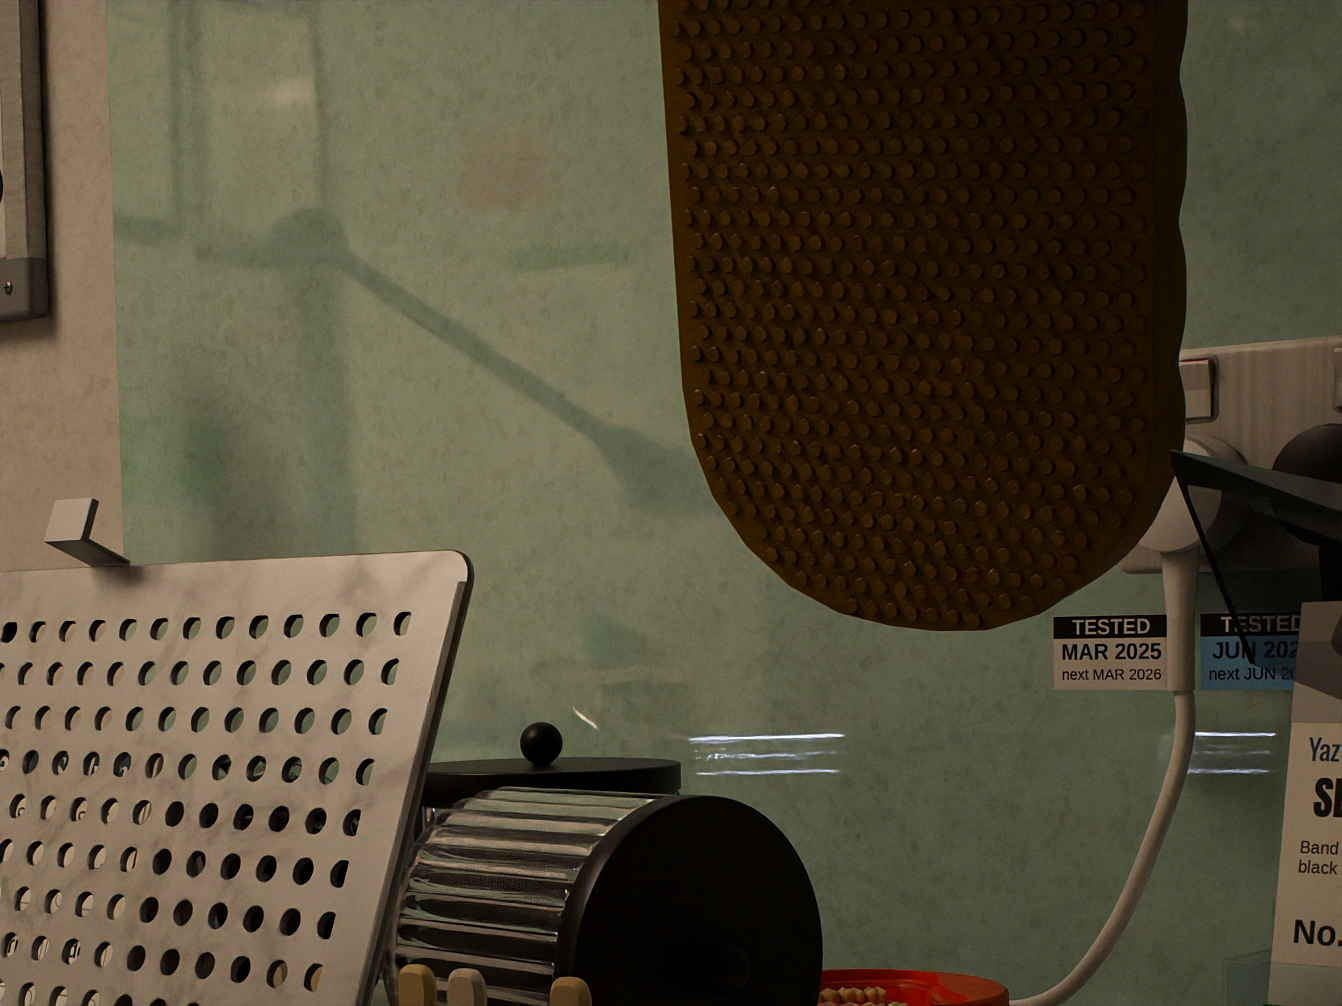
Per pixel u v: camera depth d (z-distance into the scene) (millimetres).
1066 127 424
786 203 461
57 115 1289
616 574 1075
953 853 981
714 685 1047
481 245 1111
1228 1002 913
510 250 1101
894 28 437
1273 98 882
